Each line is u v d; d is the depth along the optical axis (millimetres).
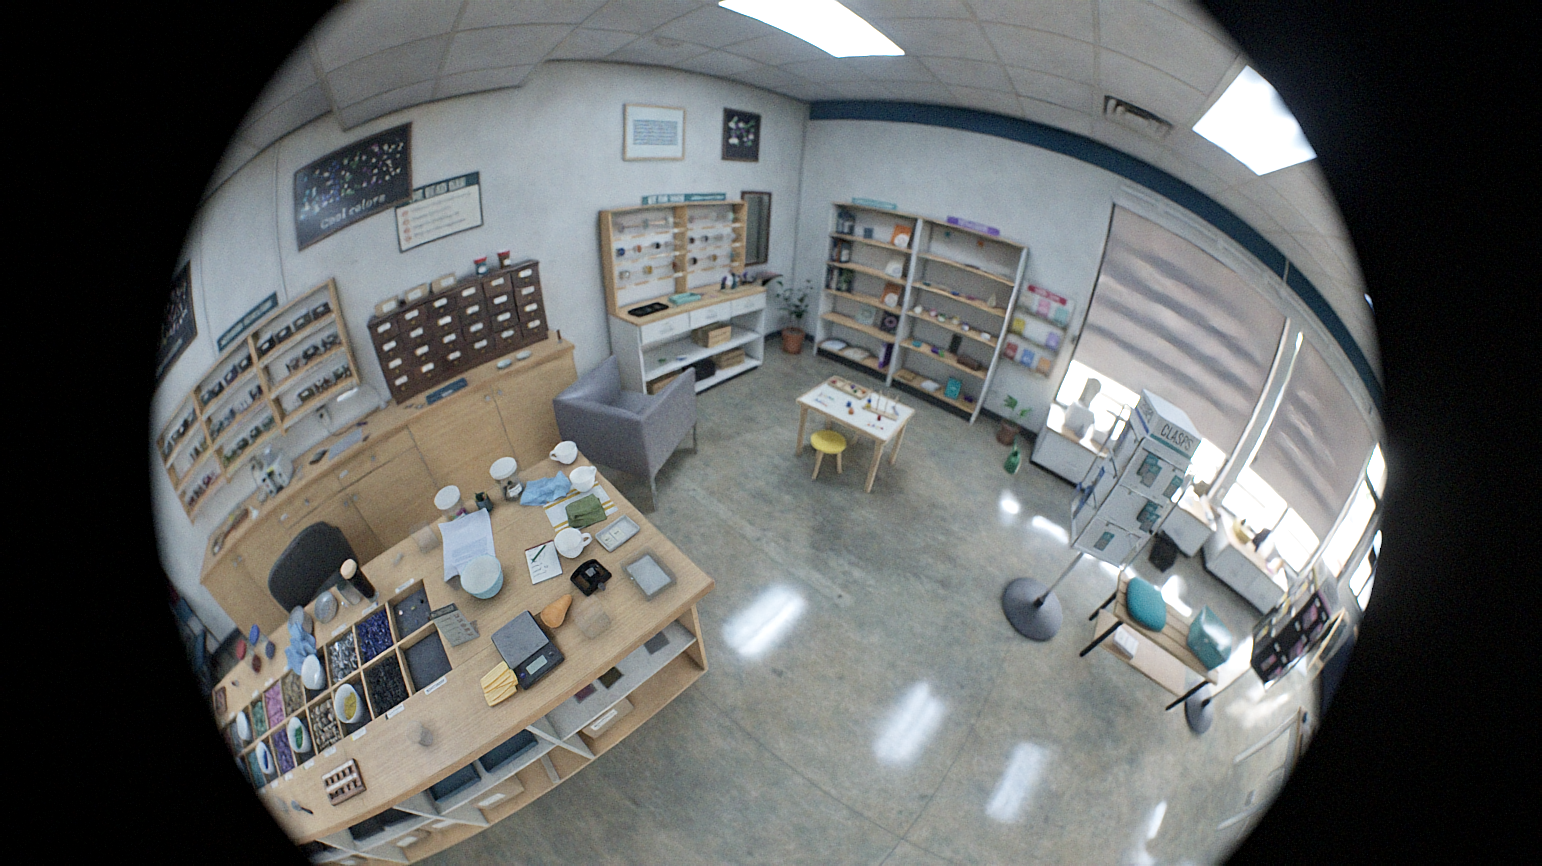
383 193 1129
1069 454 2739
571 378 2508
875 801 1137
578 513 1193
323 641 556
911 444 3225
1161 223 1619
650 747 1308
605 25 1121
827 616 1934
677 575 1088
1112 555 1332
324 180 695
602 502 1292
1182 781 592
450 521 1122
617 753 1257
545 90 1556
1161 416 980
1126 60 473
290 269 771
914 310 3602
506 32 674
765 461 2938
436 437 1839
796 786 1213
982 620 1882
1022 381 3263
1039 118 1830
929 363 3901
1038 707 1397
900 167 3061
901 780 1209
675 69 2103
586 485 1290
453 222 1645
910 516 2548
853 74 2115
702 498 2589
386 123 850
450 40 506
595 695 1092
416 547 996
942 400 3698
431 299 1767
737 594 2020
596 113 1945
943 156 2727
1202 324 1698
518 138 1658
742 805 1131
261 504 813
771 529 2410
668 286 3311
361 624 698
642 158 2431
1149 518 1086
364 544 1534
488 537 1100
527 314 2244
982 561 2231
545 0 542
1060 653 1636
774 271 4309
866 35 1349
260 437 839
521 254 2168
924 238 3165
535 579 1000
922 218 2942
